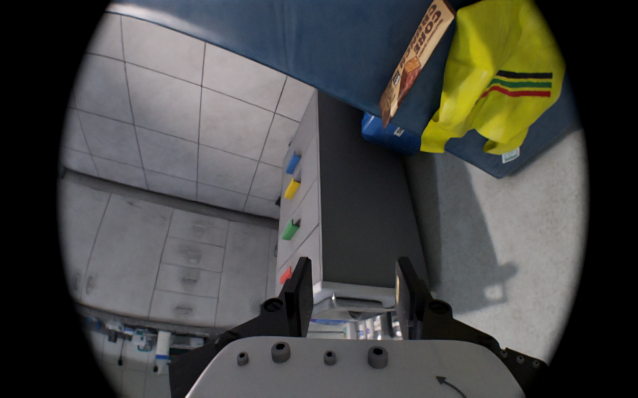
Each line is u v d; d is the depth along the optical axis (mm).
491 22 290
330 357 67
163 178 1744
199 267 1757
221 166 1673
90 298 1317
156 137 1427
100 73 1048
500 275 650
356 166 944
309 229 831
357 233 797
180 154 1558
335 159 905
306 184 952
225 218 2082
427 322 92
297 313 117
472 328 93
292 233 979
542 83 380
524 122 423
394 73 392
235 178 1784
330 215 777
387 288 726
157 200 1870
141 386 1611
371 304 732
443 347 71
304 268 139
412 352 70
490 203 720
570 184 507
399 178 1042
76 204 1487
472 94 365
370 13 330
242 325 106
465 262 766
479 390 53
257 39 351
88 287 1336
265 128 1426
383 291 712
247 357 69
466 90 368
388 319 887
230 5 311
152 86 1155
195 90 1200
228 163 1652
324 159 878
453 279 795
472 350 68
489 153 567
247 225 2080
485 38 295
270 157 1622
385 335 857
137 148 1486
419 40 327
